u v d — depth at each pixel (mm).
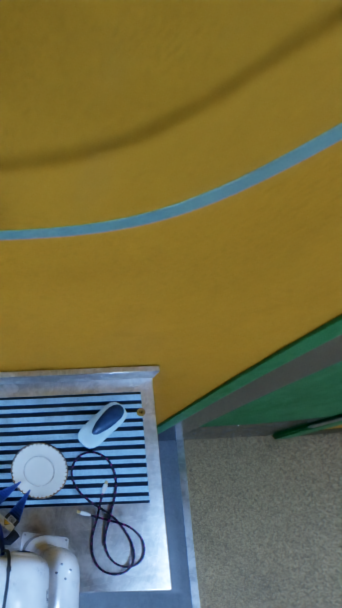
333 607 1790
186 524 1825
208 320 737
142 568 903
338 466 1860
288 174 513
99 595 1785
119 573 893
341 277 712
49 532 911
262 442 1873
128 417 941
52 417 940
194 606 1781
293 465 1861
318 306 773
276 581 1799
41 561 464
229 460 1863
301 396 1311
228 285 648
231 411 1404
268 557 1811
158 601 1784
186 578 1796
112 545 909
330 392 1315
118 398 947
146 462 932
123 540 910
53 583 624
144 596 1786
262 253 603
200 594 1788
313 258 647
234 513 1833
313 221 584
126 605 1781
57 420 940
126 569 893
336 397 1379
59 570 623
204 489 1846
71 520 915
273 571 1804
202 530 1823
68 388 953
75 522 914
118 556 906
